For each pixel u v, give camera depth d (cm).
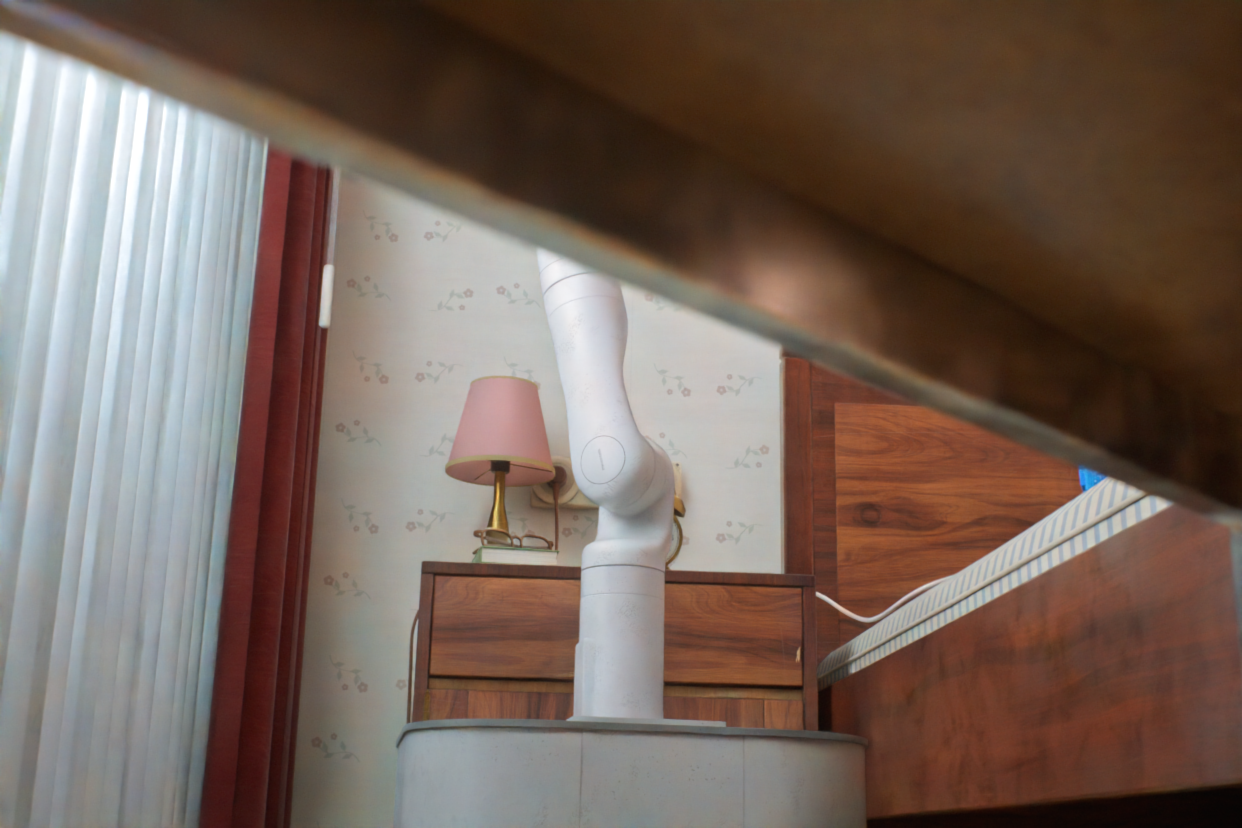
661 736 136.6
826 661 232.9
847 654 217.0
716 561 254.8
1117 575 111.1
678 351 264.7
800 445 255.2
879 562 250.5
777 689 209.7
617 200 21.9
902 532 252.2
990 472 256.1
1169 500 35.8
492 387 239.7
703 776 136.3
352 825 239.3
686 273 22.9
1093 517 125.0
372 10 18.9
